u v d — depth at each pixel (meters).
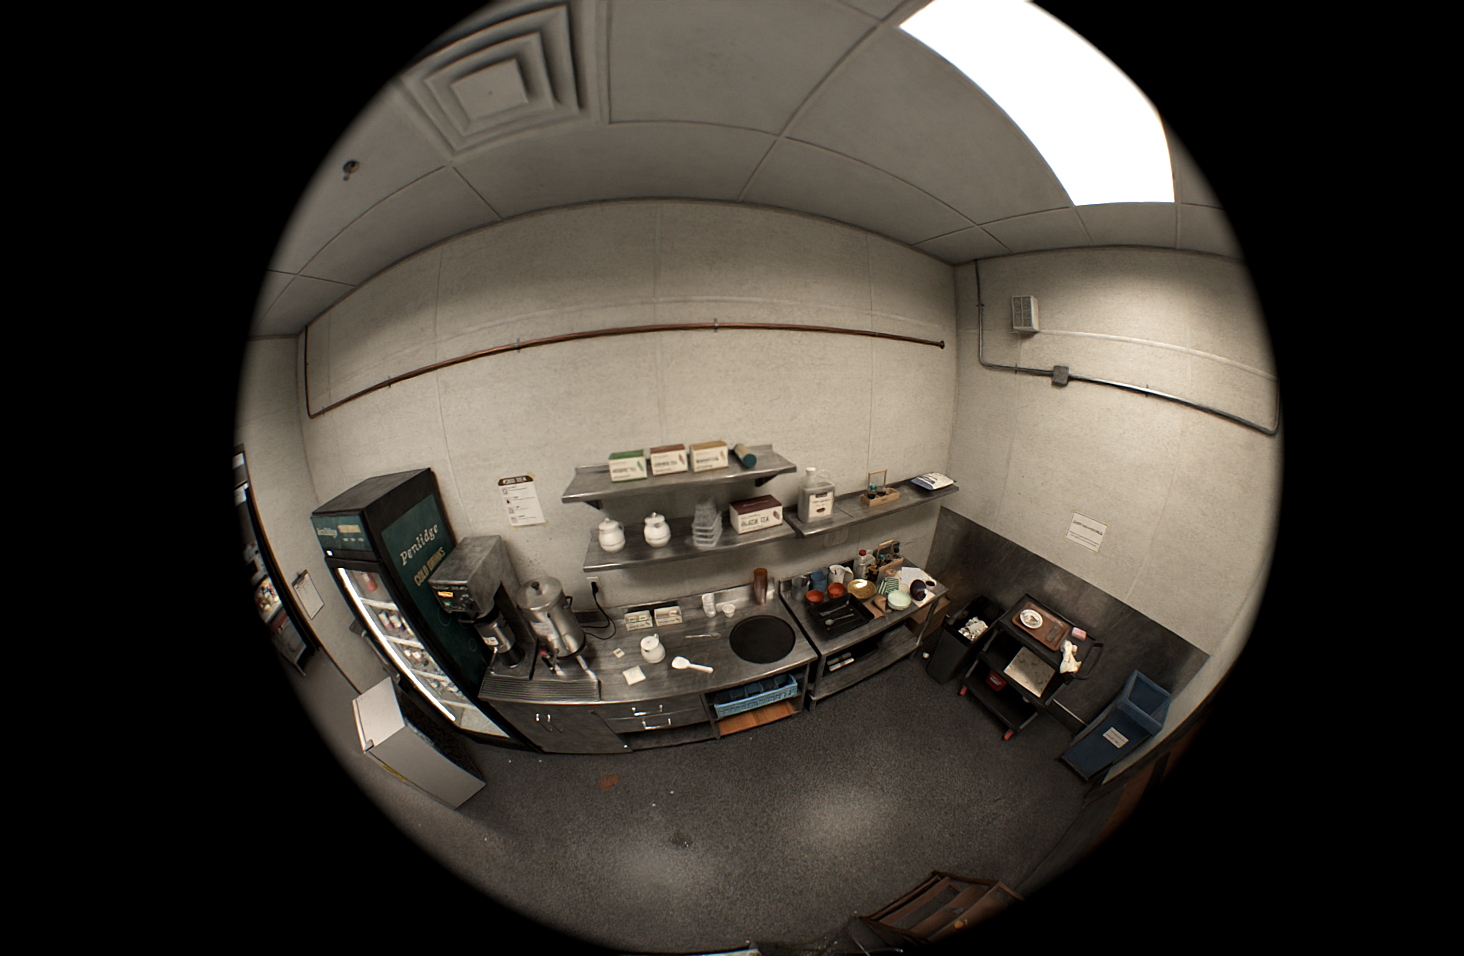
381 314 0.590
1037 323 1.219
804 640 1.393
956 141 0.501
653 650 1.202
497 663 0.929
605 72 0.254
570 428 1.217
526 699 0.810
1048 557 1.298
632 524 1.431
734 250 1.258
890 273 1.574
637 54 0.225
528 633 1.133
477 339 0.933
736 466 1.333
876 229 1.411
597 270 1.074
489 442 1.072
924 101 0.366
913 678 1.735
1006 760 0.751
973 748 0.970
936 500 2.245
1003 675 1.139
